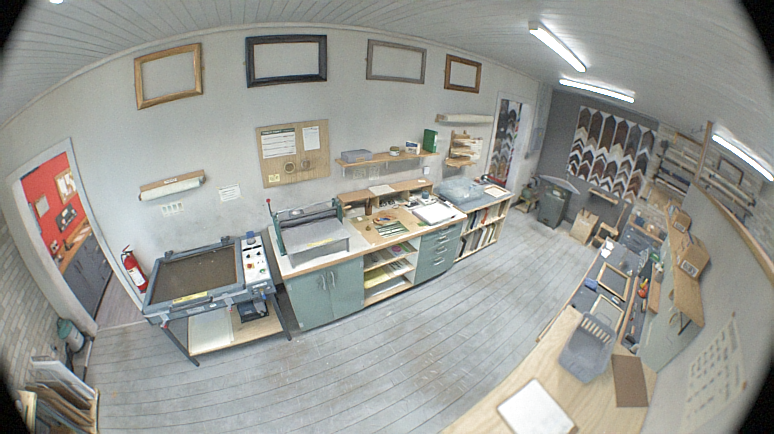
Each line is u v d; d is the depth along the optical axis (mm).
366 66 2013
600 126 3232
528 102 3564
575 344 798
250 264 1698
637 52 716
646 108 2028
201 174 1656
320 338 2136
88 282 1513
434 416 1491
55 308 835
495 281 2906
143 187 1375
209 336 1728
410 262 2647
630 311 1240
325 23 1606
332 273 1913
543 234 3928
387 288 2588
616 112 2876
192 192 1679
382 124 2398
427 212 2513
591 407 517
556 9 747
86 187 1005
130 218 1385
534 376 709
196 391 1366
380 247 2061
